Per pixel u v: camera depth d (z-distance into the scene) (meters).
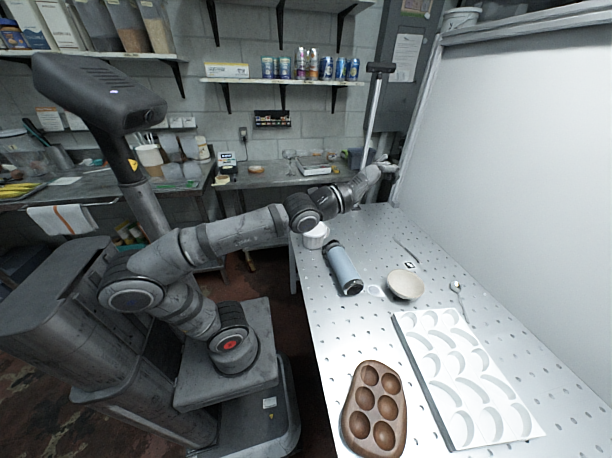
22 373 1.178
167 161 1.479
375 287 0.780
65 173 1.317
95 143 1.441
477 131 0.766
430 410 0.496
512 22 0.591
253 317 0.727
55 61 0.266
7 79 1.162
